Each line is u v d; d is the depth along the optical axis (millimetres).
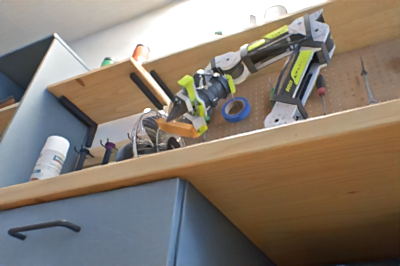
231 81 892
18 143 1307
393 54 1186
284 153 462
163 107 1555
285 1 1666
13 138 1292
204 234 543
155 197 505
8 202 618
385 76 1147
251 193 563
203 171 507
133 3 2141
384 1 1109
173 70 1379
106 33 2254
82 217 541
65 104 1527
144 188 524
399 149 448
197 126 898
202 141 1318
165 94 1497
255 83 1377
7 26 2306
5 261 554
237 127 1281
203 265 519
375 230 688
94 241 504
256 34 1226
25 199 605
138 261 454
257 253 775
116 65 1361
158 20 2071
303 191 553
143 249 461
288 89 737
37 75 1455
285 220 655
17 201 612
